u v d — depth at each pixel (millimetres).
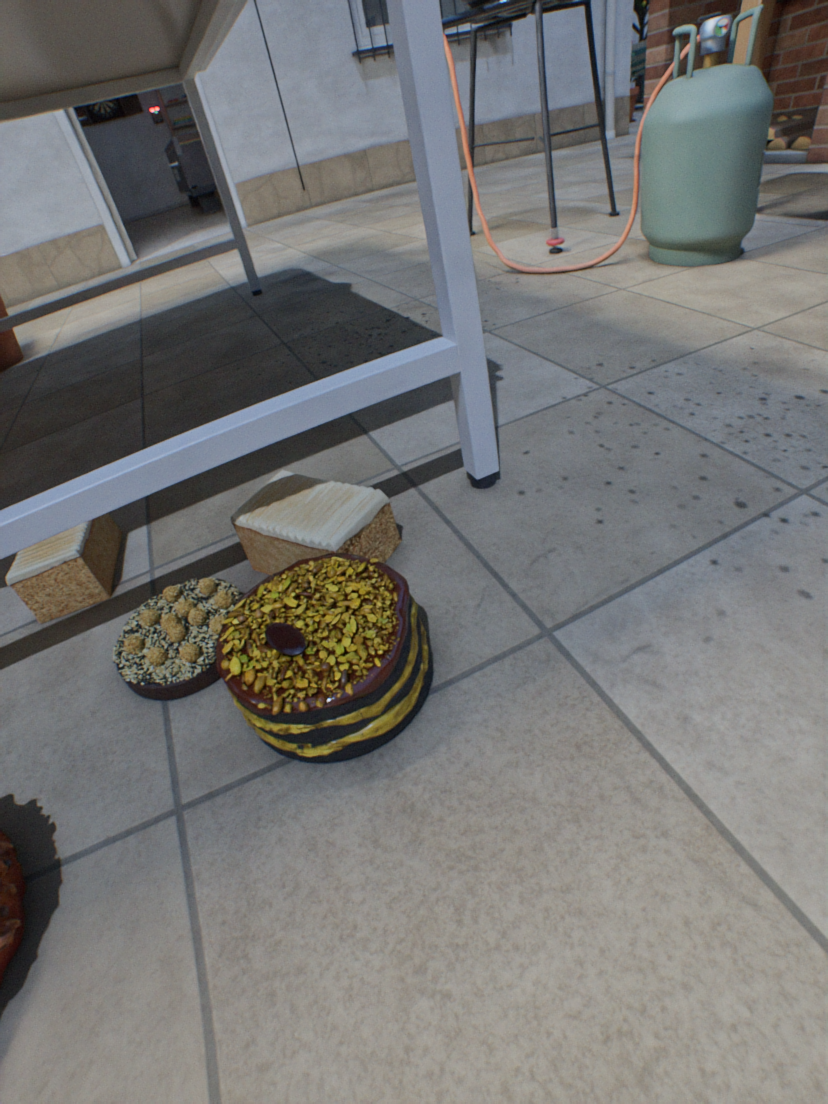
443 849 427
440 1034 332
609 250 1656
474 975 354
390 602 517
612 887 380
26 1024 376
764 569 580
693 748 448
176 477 591
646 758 451
